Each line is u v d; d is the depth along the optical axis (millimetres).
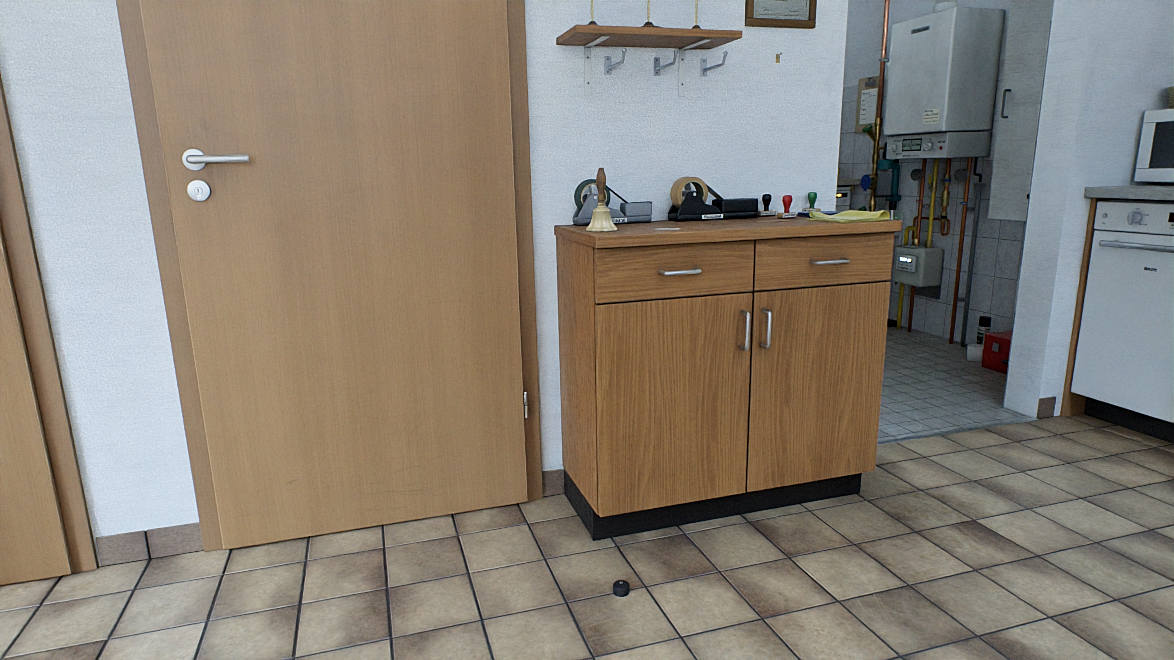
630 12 1985
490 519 2091
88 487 1837
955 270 3981
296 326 1871
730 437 1943
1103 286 2622
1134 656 1457
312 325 1882
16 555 1791
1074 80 2531
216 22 1670
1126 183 2671
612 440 1837
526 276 2044
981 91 3594
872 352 2023
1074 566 1783
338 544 1970
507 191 1958
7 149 1619
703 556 1867
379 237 1884
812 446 2032
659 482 1906
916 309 4290
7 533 1774
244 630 1606
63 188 1680
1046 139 2653
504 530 2025
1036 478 2282
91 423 1806
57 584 1806
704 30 1863
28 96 1622
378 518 2051
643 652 1503
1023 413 2852
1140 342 2513
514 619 1623
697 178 2060
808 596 1685
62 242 1703
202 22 1662
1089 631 1538
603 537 1962
